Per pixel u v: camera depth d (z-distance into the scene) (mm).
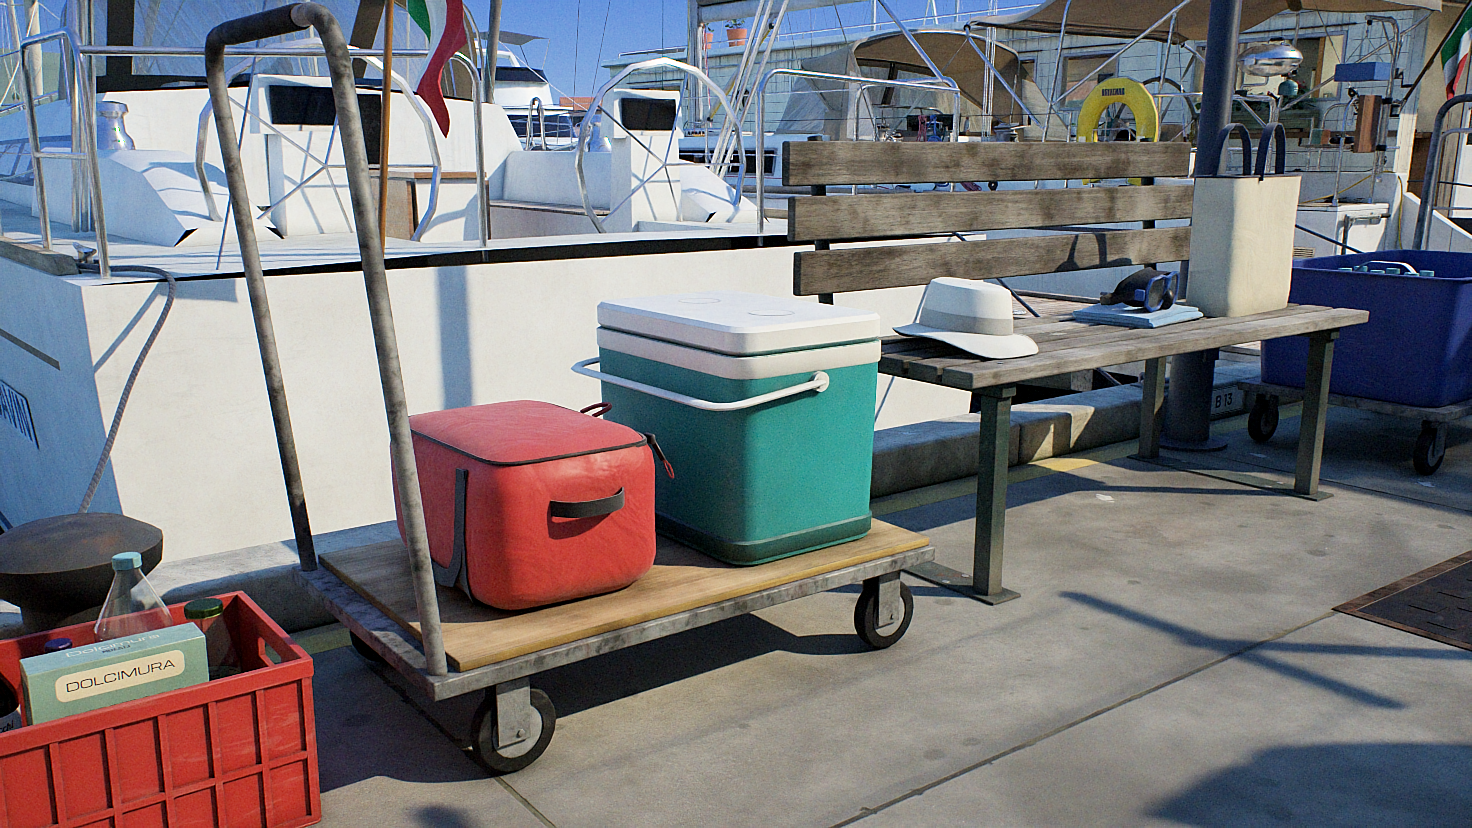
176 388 3241
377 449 3606
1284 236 2948
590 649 1654
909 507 2893
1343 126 8130
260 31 1496
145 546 1739
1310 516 2835
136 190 4359
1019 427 3257
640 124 5181
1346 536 2690
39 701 1375
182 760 1431
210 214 4104
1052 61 12555
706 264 4210
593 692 1907
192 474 3304
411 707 1857
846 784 1633
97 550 1688
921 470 3049
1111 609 2257
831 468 1954
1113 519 2806
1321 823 1549
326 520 3551
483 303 3729
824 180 2515
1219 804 1588
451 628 1656
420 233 4550
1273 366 3454
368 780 1645
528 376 3867
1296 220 8445
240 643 1733
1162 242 3195
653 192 5228
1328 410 3982
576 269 3904
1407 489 3062
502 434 1718
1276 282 2948
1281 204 2917
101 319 3106
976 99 11203
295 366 3418
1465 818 1566
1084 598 2312
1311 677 1973
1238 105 10886
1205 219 2822
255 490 3413
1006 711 1846
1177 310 2749
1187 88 11401
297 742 1512
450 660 1569
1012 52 10761
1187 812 1569
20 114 7291
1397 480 3145
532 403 1956
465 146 6767
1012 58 10882
